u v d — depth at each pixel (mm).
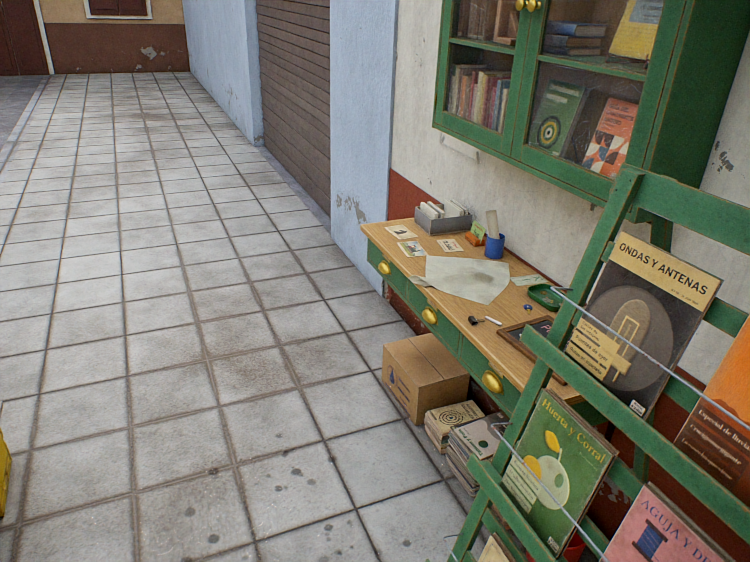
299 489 2284
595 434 1064
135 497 2220
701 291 893
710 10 1237
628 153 1433
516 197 2231
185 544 2045
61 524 2100
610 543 996
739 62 1345
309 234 4572
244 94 6917
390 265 2355
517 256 2276
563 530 1090
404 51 2913
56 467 2339
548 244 2096
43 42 10756
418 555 2039
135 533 2077
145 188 5405
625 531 972
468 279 2061
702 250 1513
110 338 3175
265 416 2656
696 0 1209
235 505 2203
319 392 2825
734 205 896
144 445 2466
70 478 2291
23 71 10813
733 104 1374
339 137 3975
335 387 2864
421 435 2582
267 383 2873
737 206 892
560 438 1116
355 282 3871
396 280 2320
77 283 3719
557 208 2020
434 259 2241
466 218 2481
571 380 1053
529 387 1237
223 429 2570
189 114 8336
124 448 2446
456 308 1910
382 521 2162
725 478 837
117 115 8107
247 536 2083
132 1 10997
